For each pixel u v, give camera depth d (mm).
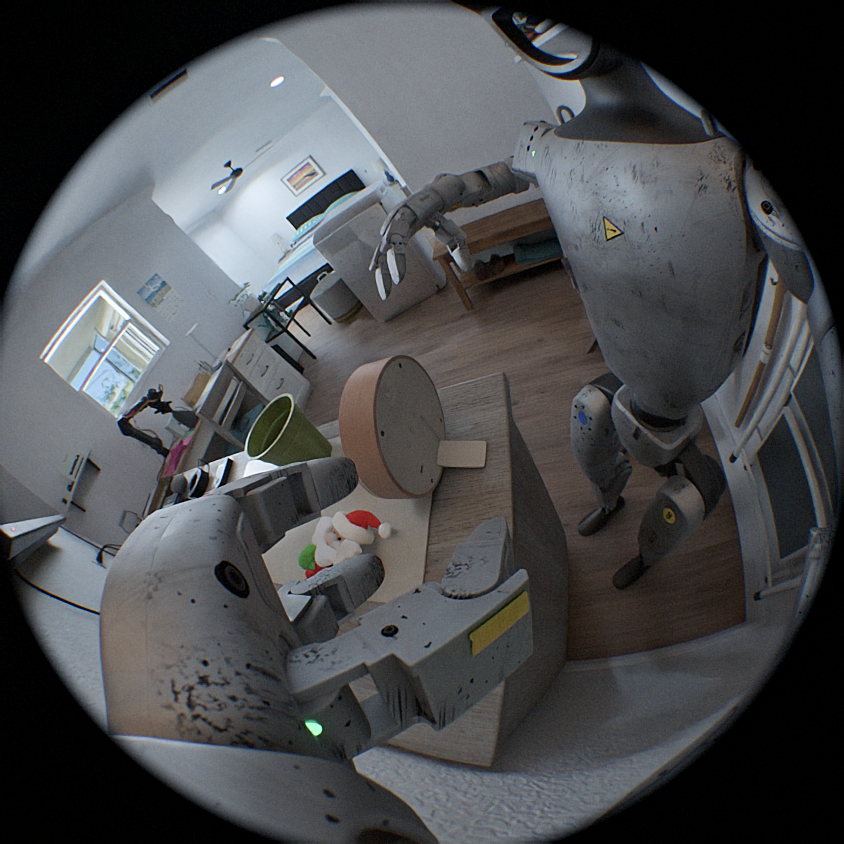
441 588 73
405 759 197
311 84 1790
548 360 1461
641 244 145
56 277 897
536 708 364
